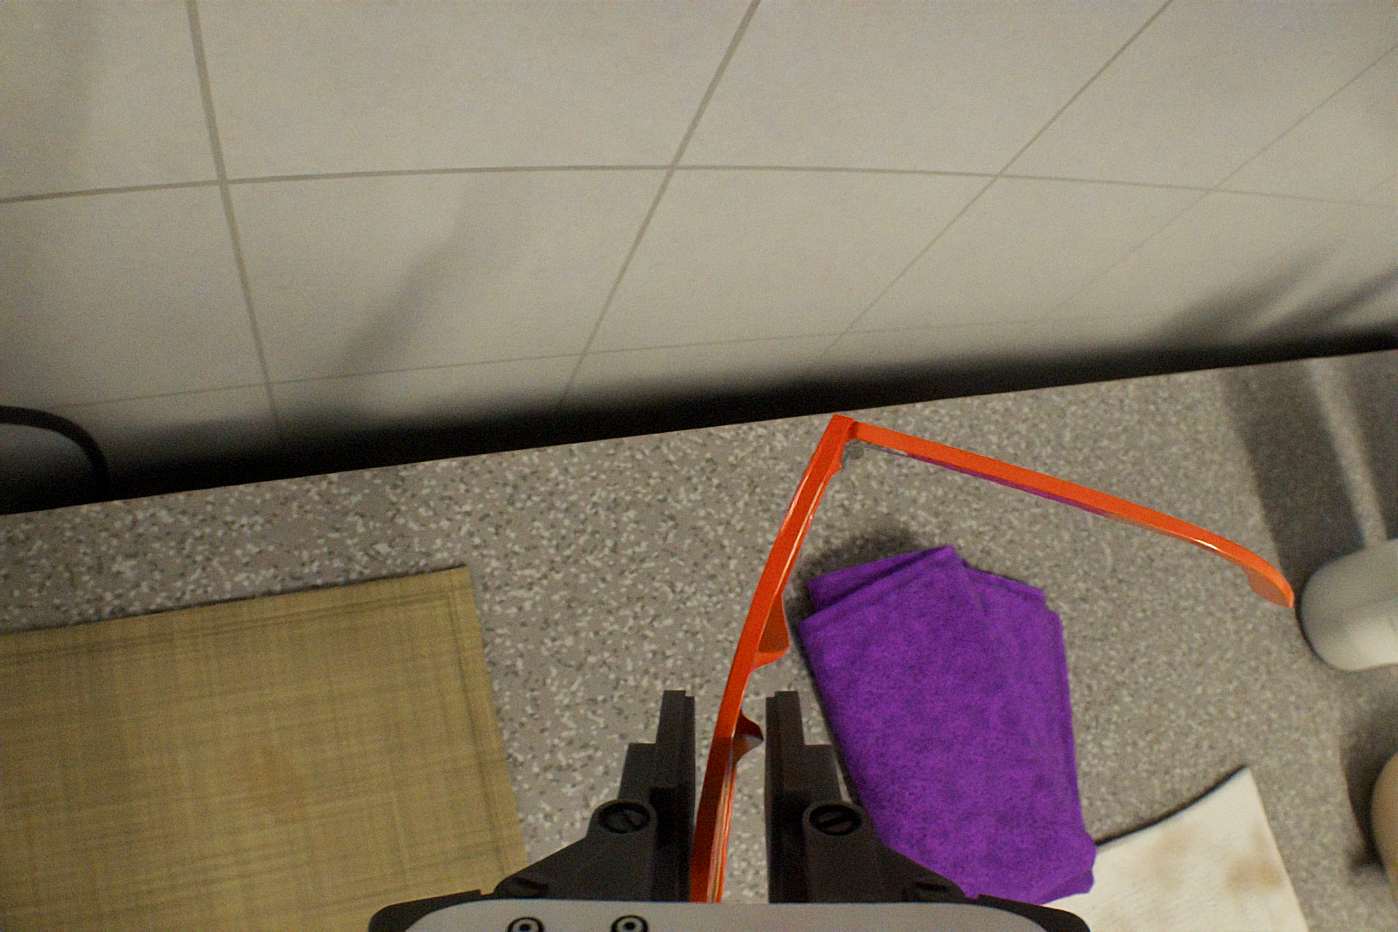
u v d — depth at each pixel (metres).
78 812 0.294
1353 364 0.676
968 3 0.267
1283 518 0.576
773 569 0.182
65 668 0.309
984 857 0.378
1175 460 0.555
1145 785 0.461
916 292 0.478
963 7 0.268
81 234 0.257
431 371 0.423
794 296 0.446
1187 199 0.442
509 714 0.367
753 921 0.122
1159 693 0.486
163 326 0.321
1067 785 0.440
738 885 0.373
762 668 0.412
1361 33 0.320
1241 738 0.496
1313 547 0.578
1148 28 0.296
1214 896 0.447
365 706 0.346
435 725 0.352
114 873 0.291
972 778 0.393
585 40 0.246
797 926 0.121
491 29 0.232
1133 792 0.457
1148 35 0.300
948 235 0.421
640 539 0.414
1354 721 0.537
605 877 0.142
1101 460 0.531
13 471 0.394
